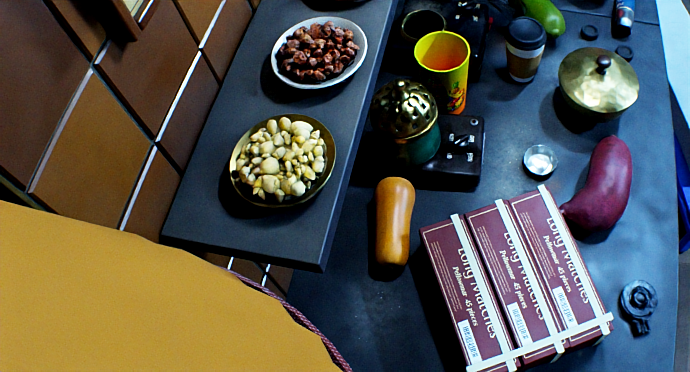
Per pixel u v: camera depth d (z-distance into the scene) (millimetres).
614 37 900
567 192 782
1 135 277
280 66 503
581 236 747
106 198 383
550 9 862
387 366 713
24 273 105
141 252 174
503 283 677
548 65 894
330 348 231
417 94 731
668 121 804
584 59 784
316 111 484
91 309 112
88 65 341
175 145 463
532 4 885
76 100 338
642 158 784
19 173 295
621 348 663
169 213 462
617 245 730
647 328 664
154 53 412
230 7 519
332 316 759
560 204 775
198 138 495
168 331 133
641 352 655
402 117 778
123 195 403
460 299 678
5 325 89
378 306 754
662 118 809
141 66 399
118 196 397
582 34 908
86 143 354
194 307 151
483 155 835
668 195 748
